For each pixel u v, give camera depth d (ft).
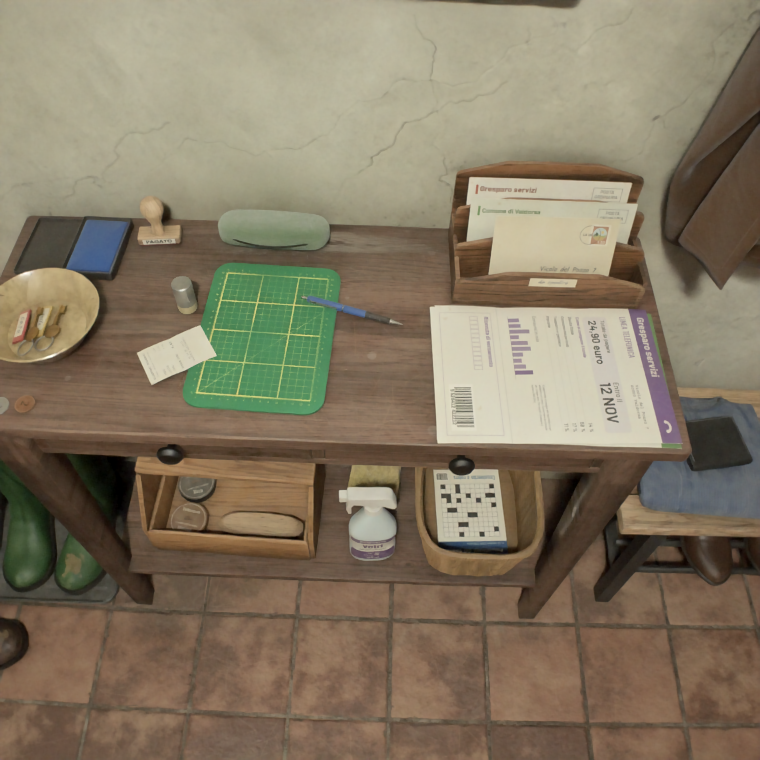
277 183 3.312
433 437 2.832
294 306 3.180
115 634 4.897
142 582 4.788
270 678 4.767
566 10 2.597
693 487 3.940
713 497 3.922
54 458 3.356
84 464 4.752
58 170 3.265
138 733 4.544
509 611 5.066
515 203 3.083
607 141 3.069
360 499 3.926
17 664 4.758
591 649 4.925
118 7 2.629
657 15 2.598
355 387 2.957
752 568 4.776
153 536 4.397
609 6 2.578
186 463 4.187
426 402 2.924
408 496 4.836
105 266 3.243
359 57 2.783
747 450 4.008
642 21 2.620
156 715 4.610
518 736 4.598
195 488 4.724
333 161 3.202
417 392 2.951
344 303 3.211
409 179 3.274
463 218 3.168
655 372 3.024
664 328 4.093
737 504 3.913
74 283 3.116
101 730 4.545
